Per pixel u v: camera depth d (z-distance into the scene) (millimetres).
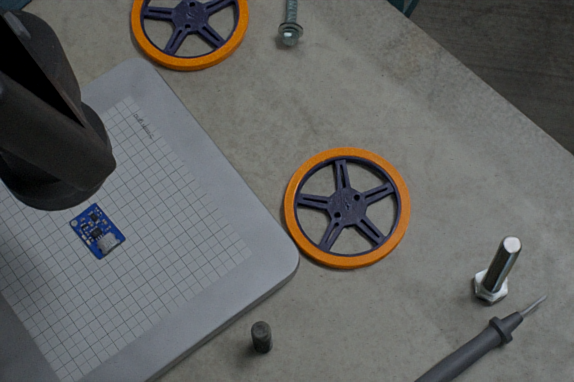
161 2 602
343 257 538
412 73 582
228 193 544
